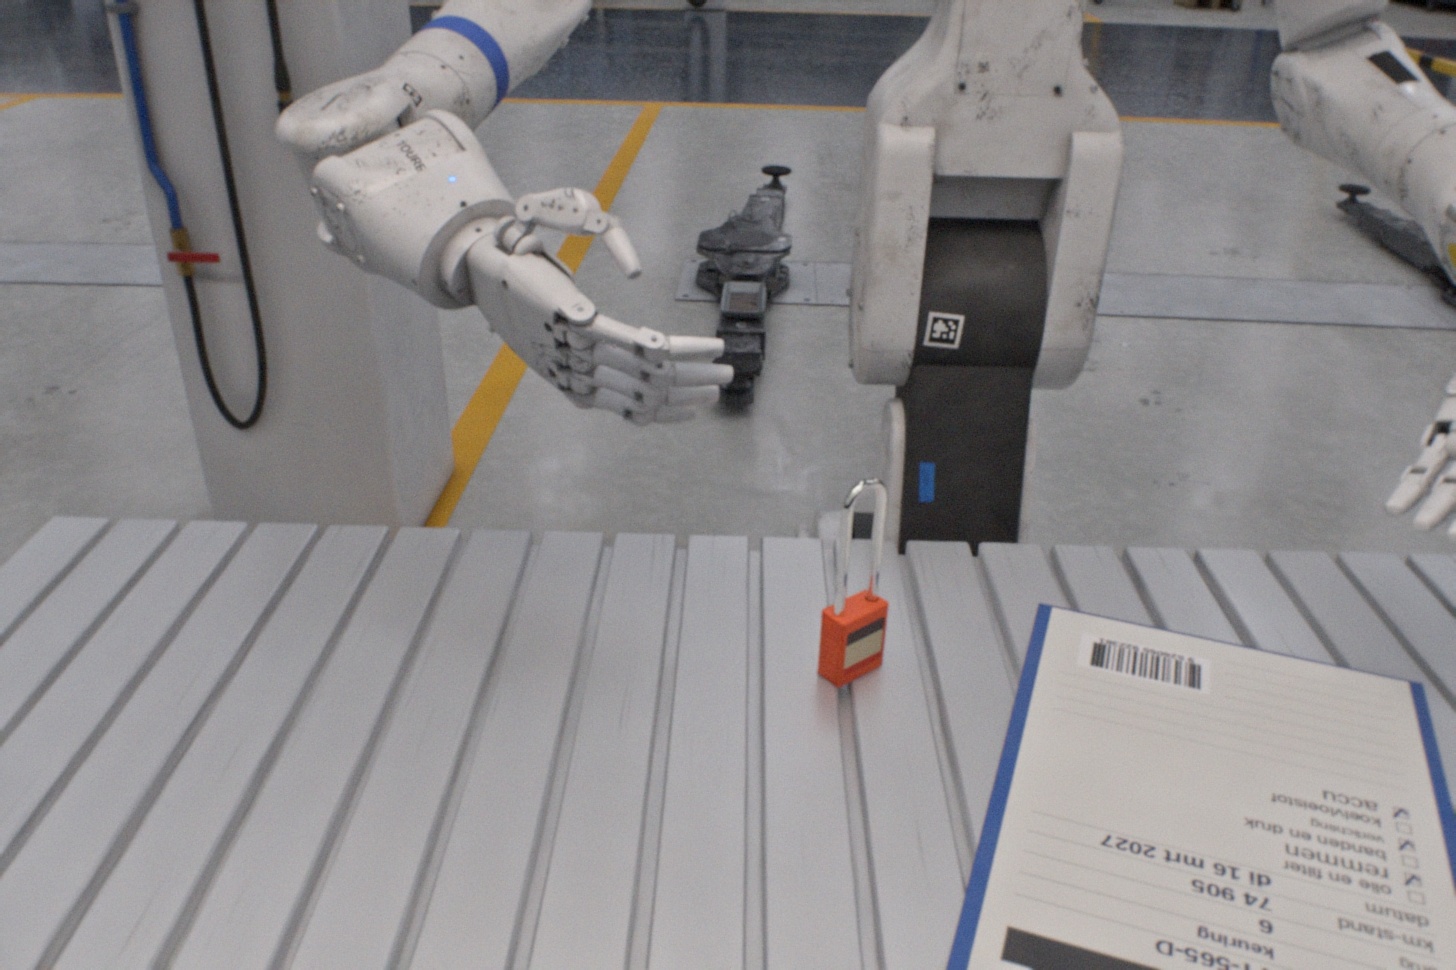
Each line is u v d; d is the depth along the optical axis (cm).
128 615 71.2
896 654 69.2
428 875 54.9
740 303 323.4
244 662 67.2
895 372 100.6
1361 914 51.5
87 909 52.4
